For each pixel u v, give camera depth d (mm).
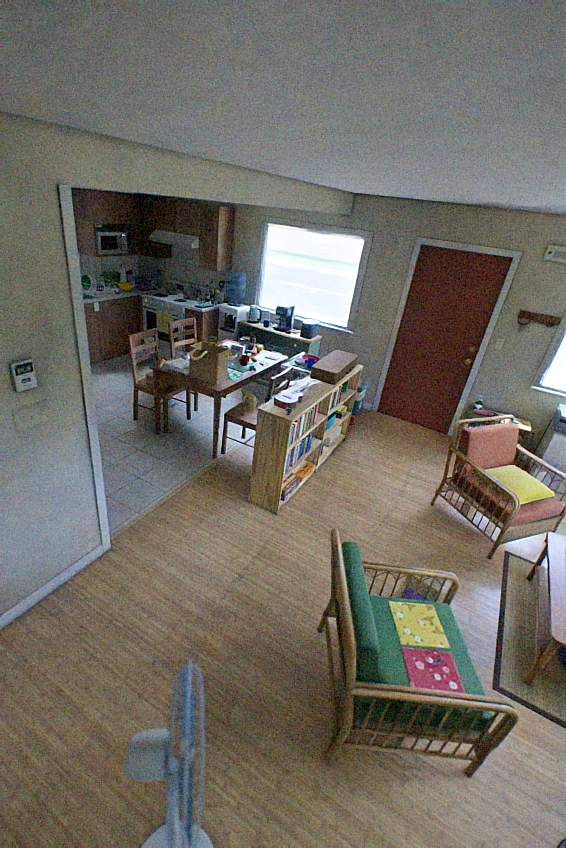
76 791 1727
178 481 3641
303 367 4306
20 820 1632
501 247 4033
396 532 3364
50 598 2500
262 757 1904
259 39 547
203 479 3706
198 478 3711
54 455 2234
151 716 2002
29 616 2384
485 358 4472
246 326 5718
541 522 3217
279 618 2550
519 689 2315
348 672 1571
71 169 1807
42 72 871
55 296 1938
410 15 432
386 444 4641
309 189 3644
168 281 6307
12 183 1628
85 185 1885
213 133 1437
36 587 2438
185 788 869
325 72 647
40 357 1975
